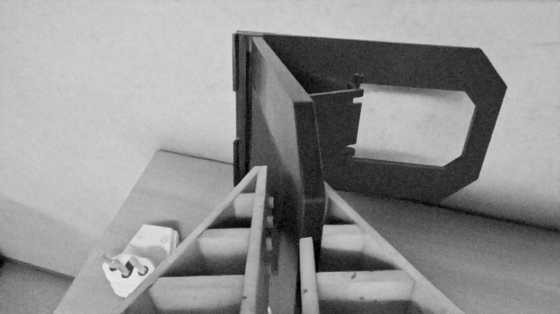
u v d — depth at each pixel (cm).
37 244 88.4
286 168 9.3
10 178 58.5
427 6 20.0
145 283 7.0
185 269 7.9
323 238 8.1
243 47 18.0
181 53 27.6
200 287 6.9
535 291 27.9
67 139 43.1
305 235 7.9
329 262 8.5
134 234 32.3
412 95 24.8
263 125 13.8
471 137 18.9
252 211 9.5
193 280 7.0
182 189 35.1
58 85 35.2
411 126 27.0
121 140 39.9
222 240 8.2
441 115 25.4
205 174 36.1
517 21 19.3
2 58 34.4
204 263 8.5
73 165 48.2
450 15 20.0
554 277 28.5
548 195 28.5
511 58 20.9
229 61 26.9
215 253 8.4
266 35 18.2
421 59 17.7
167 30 26.3
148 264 26.8
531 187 28.4
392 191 20.9
